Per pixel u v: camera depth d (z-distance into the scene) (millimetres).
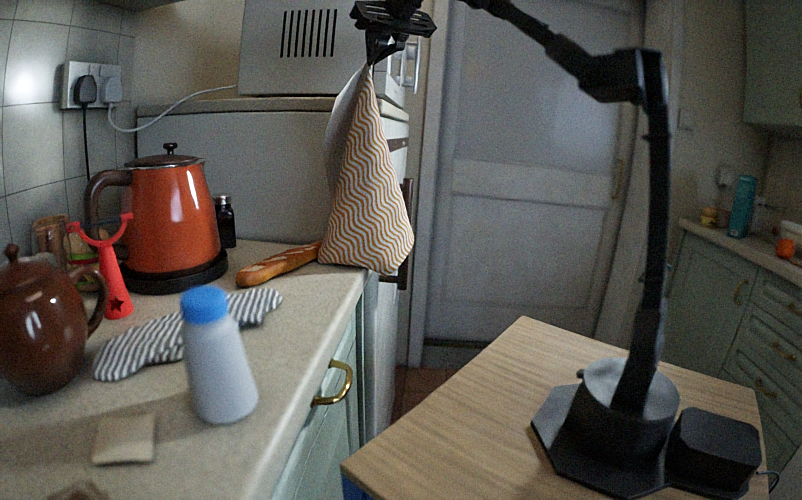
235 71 1071
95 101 493
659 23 1374
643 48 270
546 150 1760
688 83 1357
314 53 671
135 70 624
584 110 1694
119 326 345
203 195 489
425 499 306
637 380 325
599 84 305
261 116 649
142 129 653
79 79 430
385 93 697
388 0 500
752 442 284
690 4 1241
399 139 920
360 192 599
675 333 1474
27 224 388
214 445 228
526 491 318
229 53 1009
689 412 353
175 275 453
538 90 1675
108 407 227
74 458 162
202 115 647
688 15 1259
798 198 1214
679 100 1383
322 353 381
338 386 605
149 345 304
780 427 748
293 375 330
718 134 1415
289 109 646
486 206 1847
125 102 610
